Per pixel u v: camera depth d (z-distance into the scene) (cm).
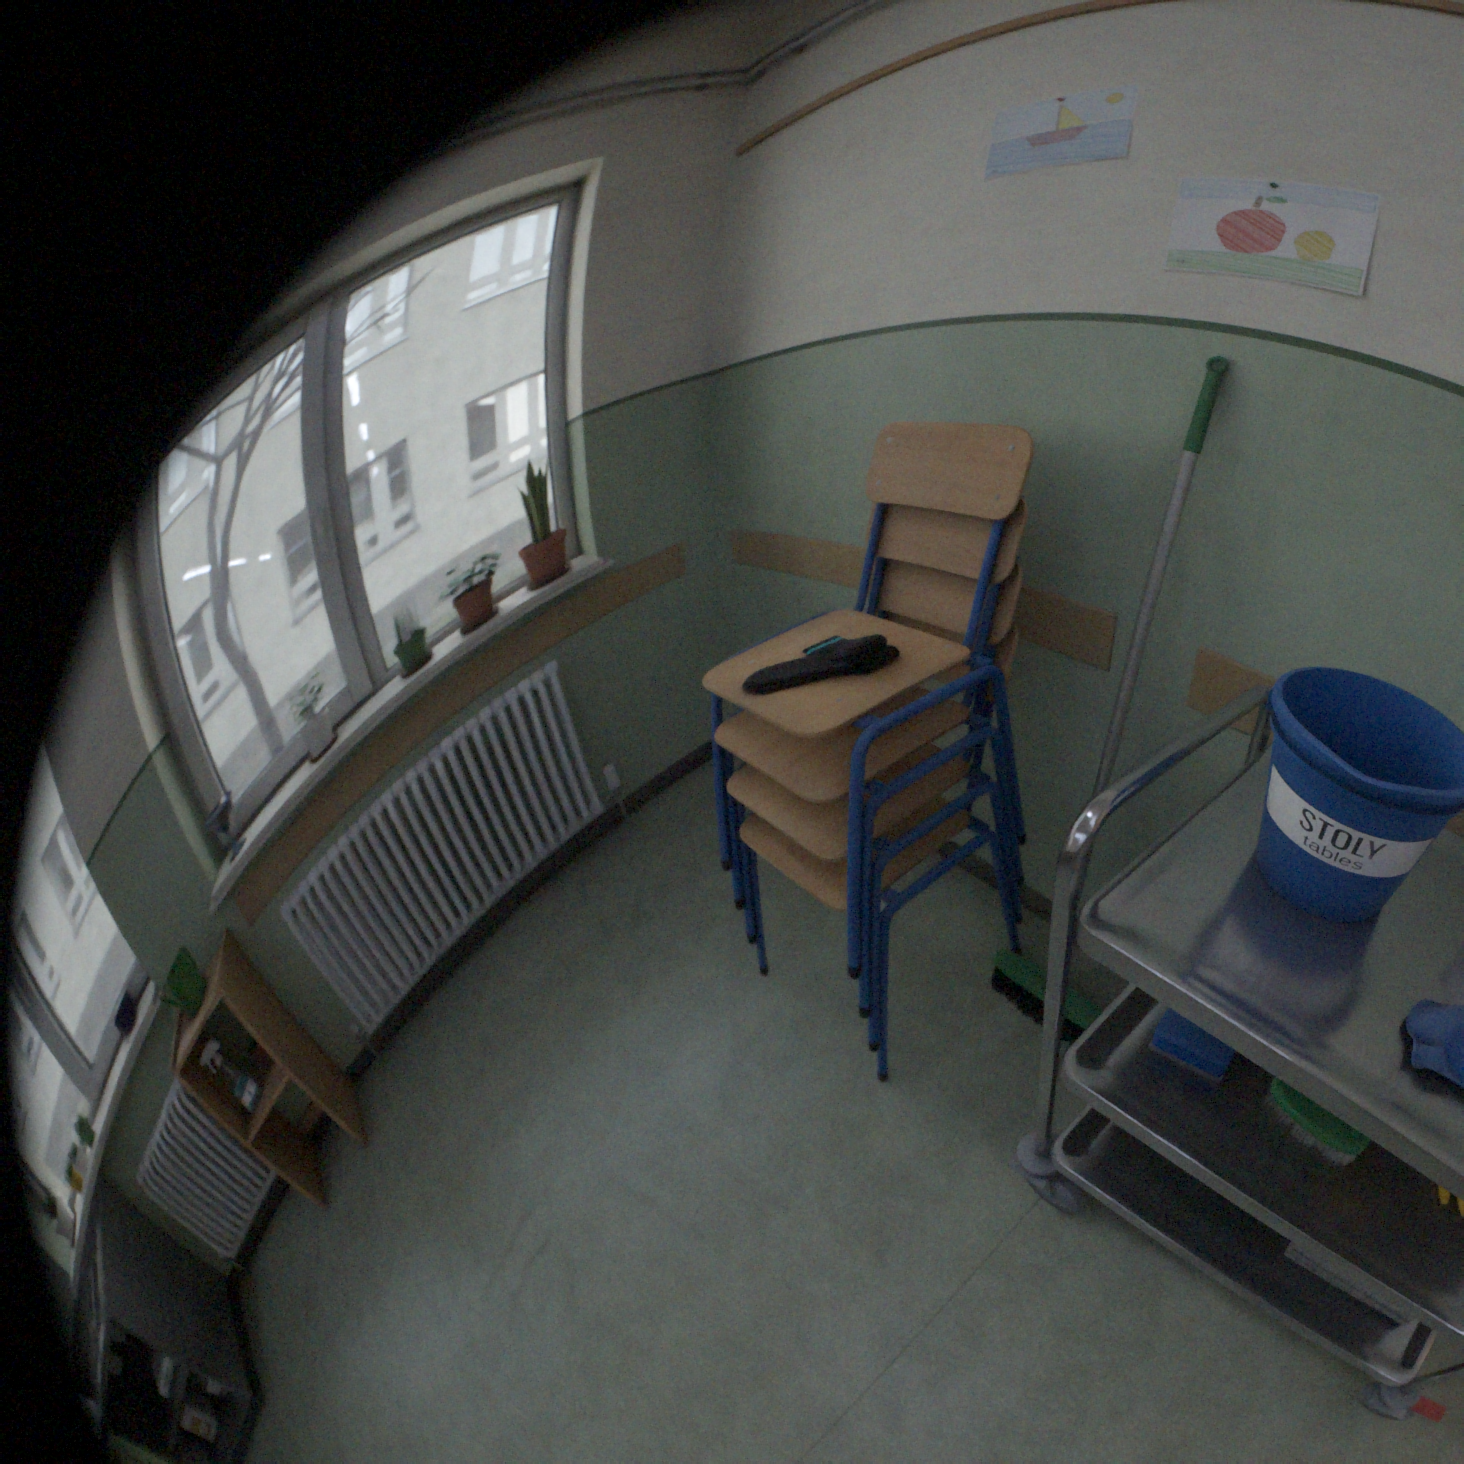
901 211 49.7
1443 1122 62.1
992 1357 115.9
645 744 176.6
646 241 40.7
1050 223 48.7
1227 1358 120.1
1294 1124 90.7
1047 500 95.5
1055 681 124.2
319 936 80.9
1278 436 68.2
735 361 93.2
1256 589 89.0
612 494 106.8
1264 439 69.6
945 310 69.8
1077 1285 126.0
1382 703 70.8
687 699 181.1
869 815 96.2
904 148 33.6
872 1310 117.6
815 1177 131.1
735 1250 119.2
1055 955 78.0
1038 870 165.8
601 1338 101.1
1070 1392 113.7
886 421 95.5
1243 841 81.2
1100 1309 123.7
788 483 119.8
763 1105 138.2
